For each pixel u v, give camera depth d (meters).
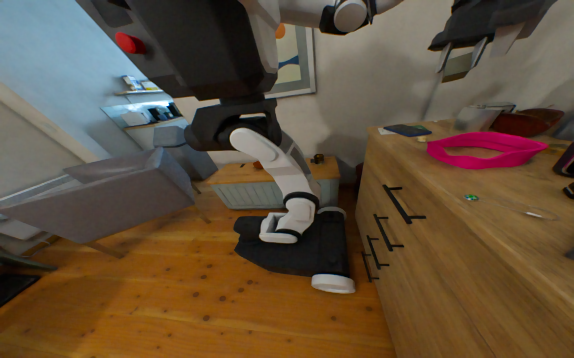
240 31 0.266
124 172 1.311
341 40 0.830
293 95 1.042
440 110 0.908
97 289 1.009
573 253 0.164
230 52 0.278
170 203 1.123
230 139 0.436
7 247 1.265
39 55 1.475
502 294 0.208
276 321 0.748
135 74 2.257
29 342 0.809
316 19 0.433
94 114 1.812
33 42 1.448
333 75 0.943
